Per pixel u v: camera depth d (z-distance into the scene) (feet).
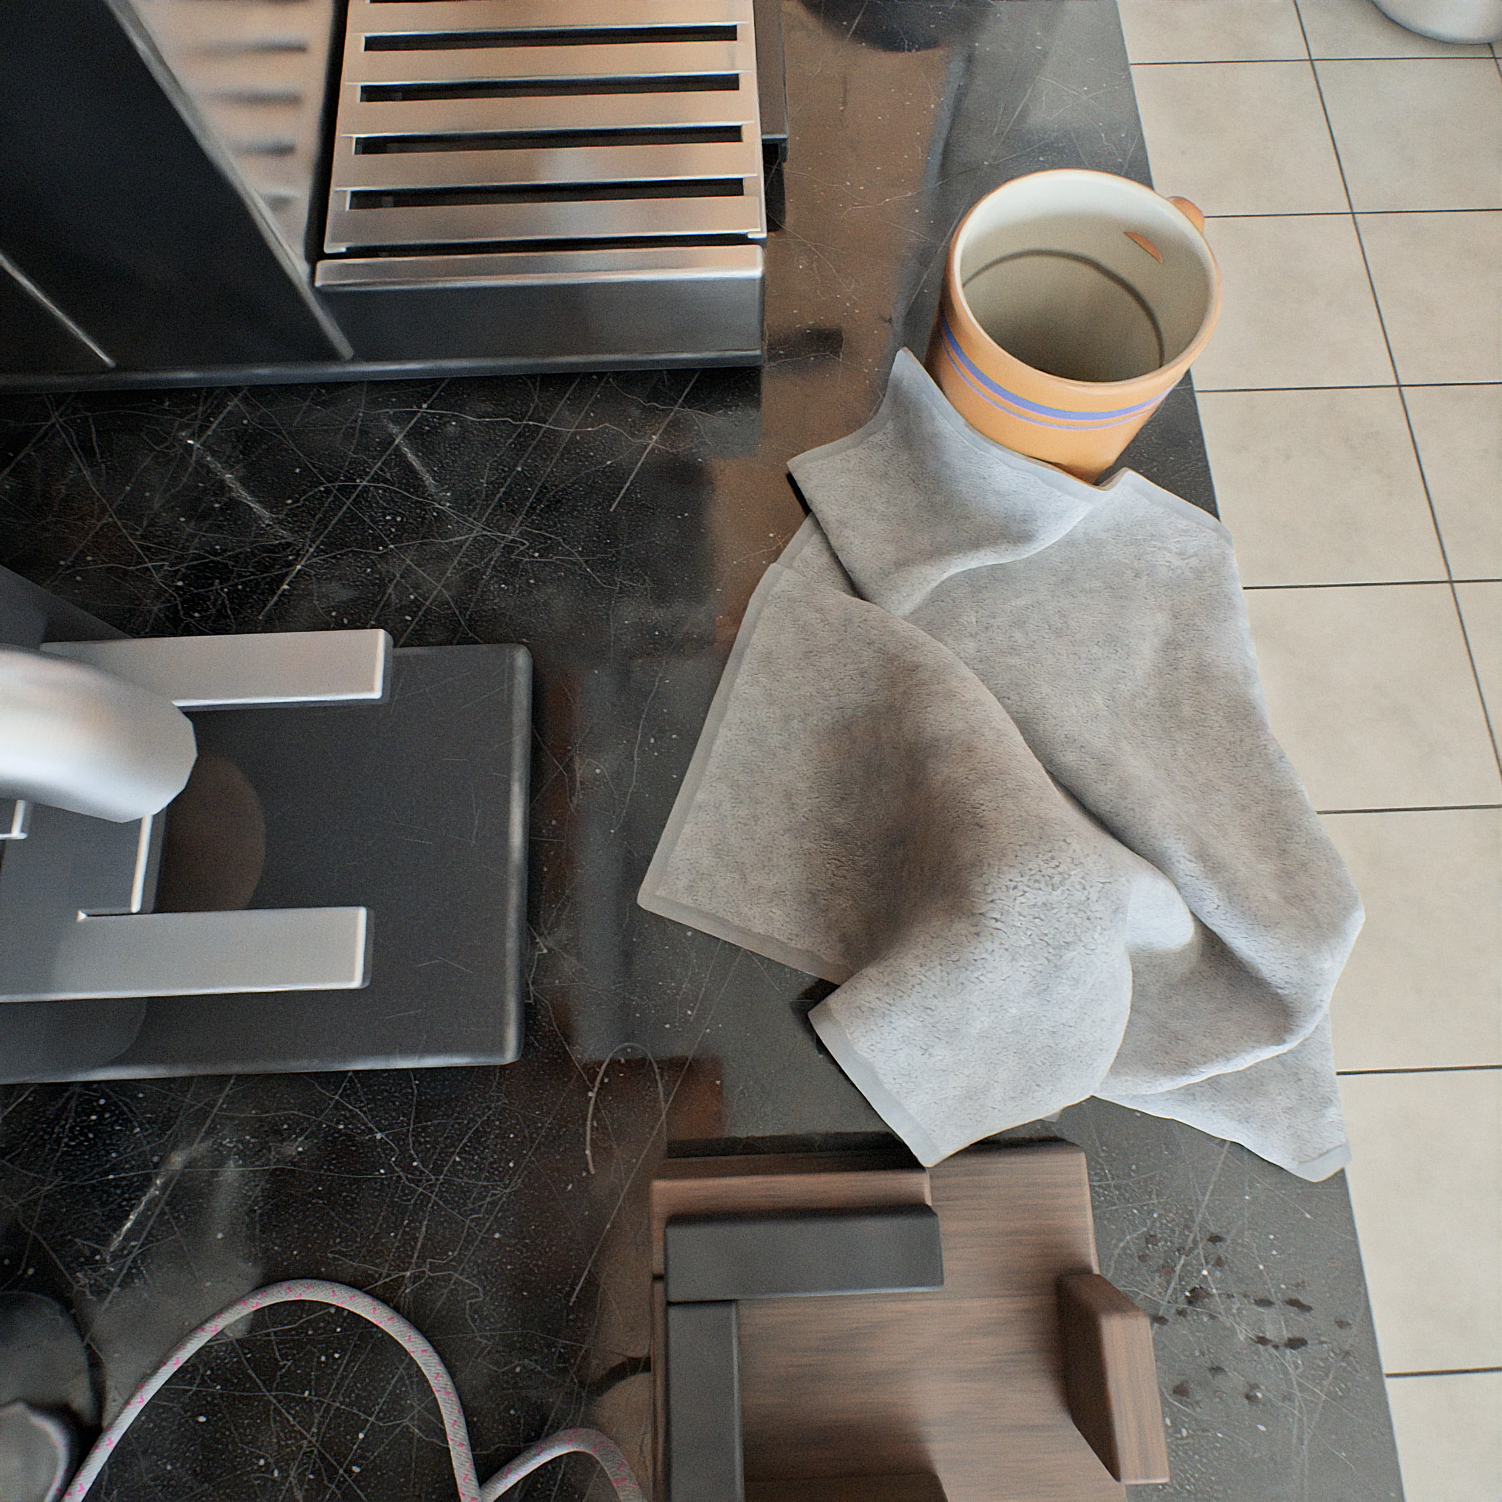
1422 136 5.113
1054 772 1.053
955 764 0.914
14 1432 0.833
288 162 1.012
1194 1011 0.988
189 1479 0.920
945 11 1.428
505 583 1.173
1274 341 4.758
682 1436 0.793
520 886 1.016
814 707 1.097
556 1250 0.973
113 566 1.182
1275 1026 0.943
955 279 0.914
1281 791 1.054
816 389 1.247
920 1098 0.831
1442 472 4.554
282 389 1.250
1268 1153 0.965
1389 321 4.789
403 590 1.171
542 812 1.096
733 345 1.178
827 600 1.116
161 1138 1.003
